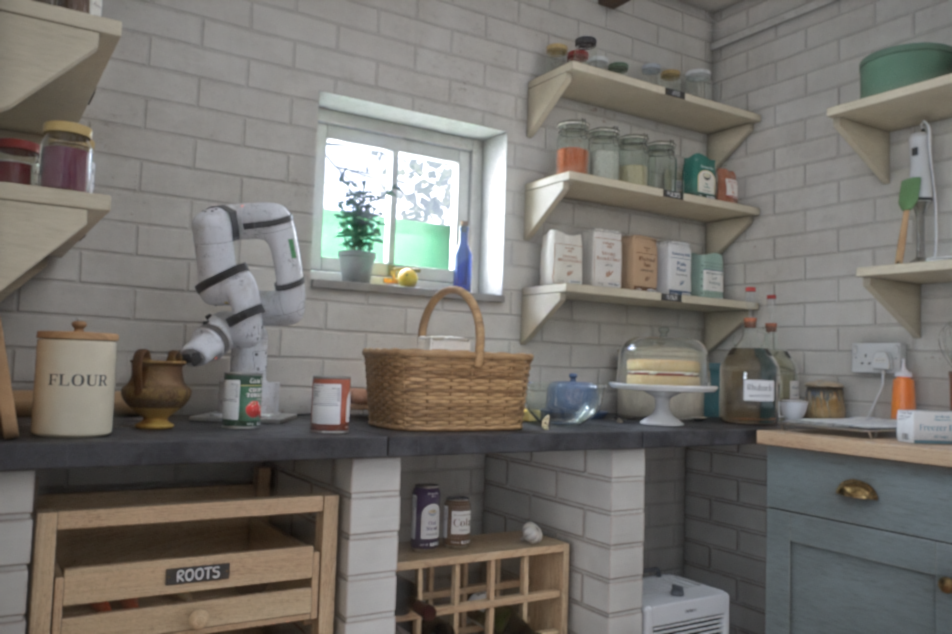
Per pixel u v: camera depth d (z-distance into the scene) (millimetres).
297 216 2098
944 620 1679
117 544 1749
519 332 2456
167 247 1925
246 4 2047
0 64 1111
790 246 2624
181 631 1423
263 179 2054
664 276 2663
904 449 1742
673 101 2573
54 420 1313
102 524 1360
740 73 2843
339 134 2321
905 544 1758
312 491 1728
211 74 1994
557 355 2530
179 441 1351
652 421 2116
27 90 1127
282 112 2087
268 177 2061
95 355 1344
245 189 2029
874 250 2378
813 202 2562
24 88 1125
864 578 1840
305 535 1743
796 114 2636
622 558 1913
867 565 1836
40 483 1767
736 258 2807
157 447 1331
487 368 1744
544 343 2504
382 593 1585
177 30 1955
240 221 1747
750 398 2231
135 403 1508
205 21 1991
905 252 2298
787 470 2019
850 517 1869
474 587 2002
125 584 1375
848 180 2463
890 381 2312
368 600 1568
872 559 1819
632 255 2575
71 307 1811
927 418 1799
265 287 2047
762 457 2539
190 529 1830
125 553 1757
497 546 1941
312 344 2107
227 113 2012
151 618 1395
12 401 1259
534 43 2526
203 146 1978
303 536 1753
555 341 2527
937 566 1697
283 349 2065
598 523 1934
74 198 1153
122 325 1866
